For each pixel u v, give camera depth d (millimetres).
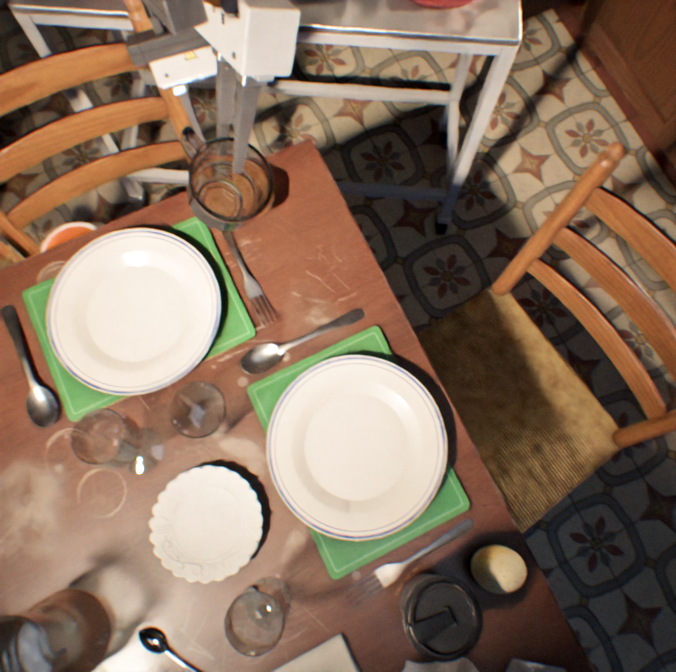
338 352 914
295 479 850
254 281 941
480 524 862
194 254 927
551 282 1140
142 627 818
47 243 1150
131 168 1191
